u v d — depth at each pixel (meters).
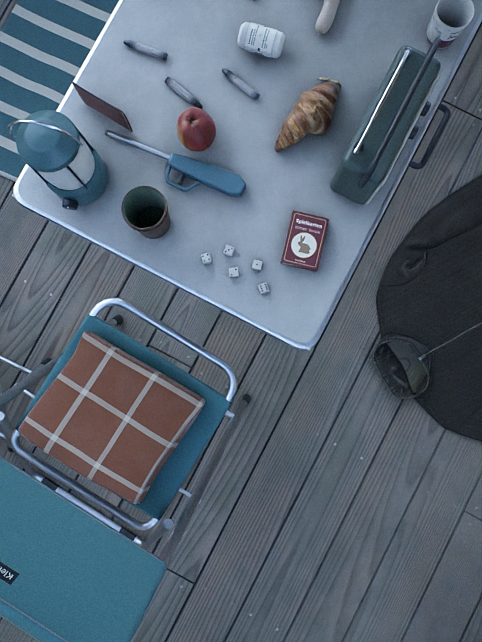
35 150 0.764
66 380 1.093
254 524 1.582
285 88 0.962
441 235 1.636
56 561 0.870
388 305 1.620
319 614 1.562
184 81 0.963
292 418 1.607
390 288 1.627
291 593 1.567
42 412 1.091
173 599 1.566
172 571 1.578
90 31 1.702
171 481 1.143
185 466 1.145
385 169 0.813
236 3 0.975
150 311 1.633
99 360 1.095
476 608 1.566
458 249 1.633
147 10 0.974
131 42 0.955
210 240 0.940
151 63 0.966
